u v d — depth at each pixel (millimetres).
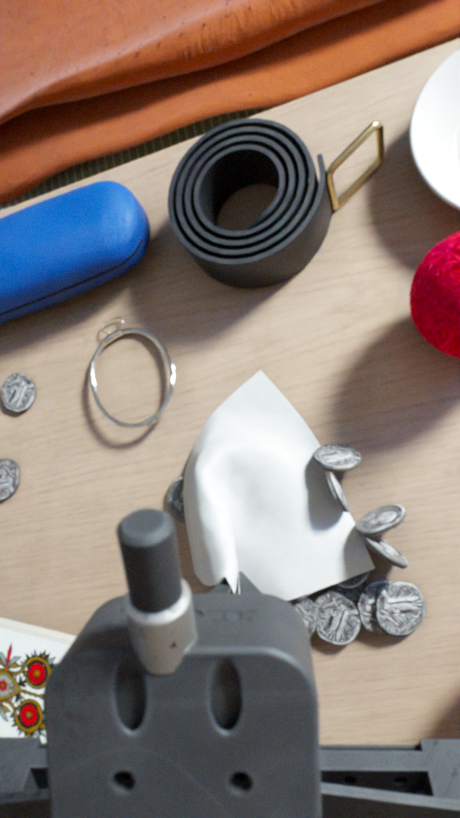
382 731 282
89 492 345
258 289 338
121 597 120
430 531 291
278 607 114
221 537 271
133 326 356
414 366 307
